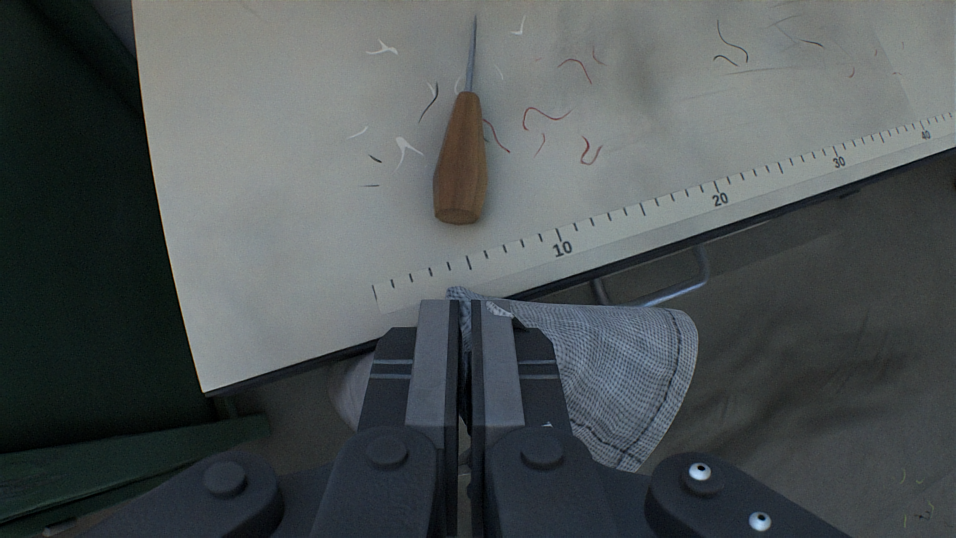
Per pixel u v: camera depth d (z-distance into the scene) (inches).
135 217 30.60
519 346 3.99
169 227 11.96
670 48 13.72
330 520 2.39
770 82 13.86
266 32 12.89
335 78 12.83
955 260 48.15
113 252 26.51
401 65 13.01
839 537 2.21
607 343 4.78
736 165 13.34
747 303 45.19
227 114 12.48
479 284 12.33
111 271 25.74
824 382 44.72
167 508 2.36
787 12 14.36
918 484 44.03
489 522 2.85
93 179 25.97
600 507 2.48
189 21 12.79
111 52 28.08
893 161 13.91
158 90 12.44
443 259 12.36
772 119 13.67
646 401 5.00
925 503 43.79
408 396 3.24
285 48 12.86
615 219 12.82
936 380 45.83
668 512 2.45
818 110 13.89
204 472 2.59
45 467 13.98
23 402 15.94
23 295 17.64
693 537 2.36
